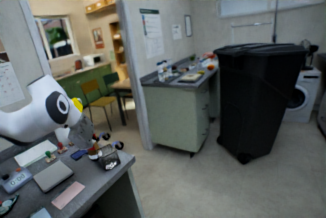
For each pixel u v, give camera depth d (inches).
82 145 23.02
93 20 170.31
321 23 81.45
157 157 82.13
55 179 27.15
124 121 116.48
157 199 59.74
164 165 76.18
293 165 62.08
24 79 38.18
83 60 178.71
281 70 52.04
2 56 33.91
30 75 39.22
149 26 77.05
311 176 56.17
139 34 72.02
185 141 75.68
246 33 102.73
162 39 87.40
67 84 142.48
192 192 60.18
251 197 53.47
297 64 53.12
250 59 51.57
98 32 172.92
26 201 24.20
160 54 87.45
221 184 61.06
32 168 31.84
